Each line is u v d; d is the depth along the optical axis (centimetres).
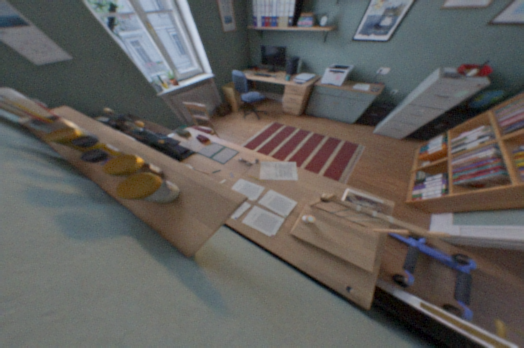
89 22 119.8
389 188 172.4
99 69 139.3
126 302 11.9
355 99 218.3
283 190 83.8
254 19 203.1
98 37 127.7
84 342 8.5
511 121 119.9
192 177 35.0
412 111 186.9
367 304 51.6
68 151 43.0
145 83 173.9
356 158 206.2
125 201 31.2
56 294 10.0
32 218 15.1
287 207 76.5
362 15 167.5
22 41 103.0
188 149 105.3
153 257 19.4
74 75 130.1
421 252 128.7
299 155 213.1
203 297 17.1
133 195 22.8
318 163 201.5
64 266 12.1
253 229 70.0
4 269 9.8
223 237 50.4
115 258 15.8
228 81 270.0
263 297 24.7
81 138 33.4
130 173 27.3
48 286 10.2
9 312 8.1
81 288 11.2
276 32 221.9
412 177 178.3
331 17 180.6
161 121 217.1
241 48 248.7
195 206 29.9
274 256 66.6
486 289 111.4
